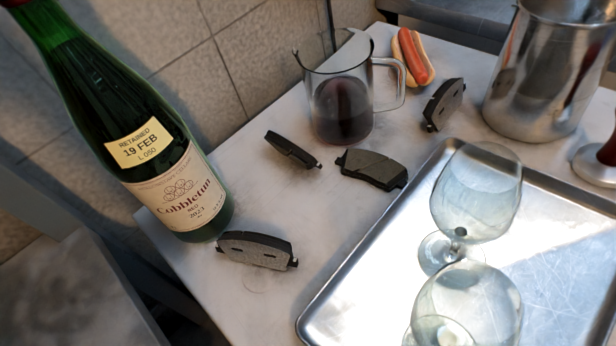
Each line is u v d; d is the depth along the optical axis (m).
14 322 0.356
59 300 0.362
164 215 0.369
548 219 0.362
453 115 0.477
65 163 0.422
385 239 0.383
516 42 0.363
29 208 0.366
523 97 0.386
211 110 0.538
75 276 0.376
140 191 0.332
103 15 0.374
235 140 0.528
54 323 0.347
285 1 0.535
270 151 0.501
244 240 0.370
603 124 0.423
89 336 0.332
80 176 0.443
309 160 0.434
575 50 0.327
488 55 0.537
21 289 0.379
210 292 0.387
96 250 0.392
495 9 0.559
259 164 0.489
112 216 0.506
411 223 0.388
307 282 0.373
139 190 0.331
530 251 0.346
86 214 0.475
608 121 0.424
